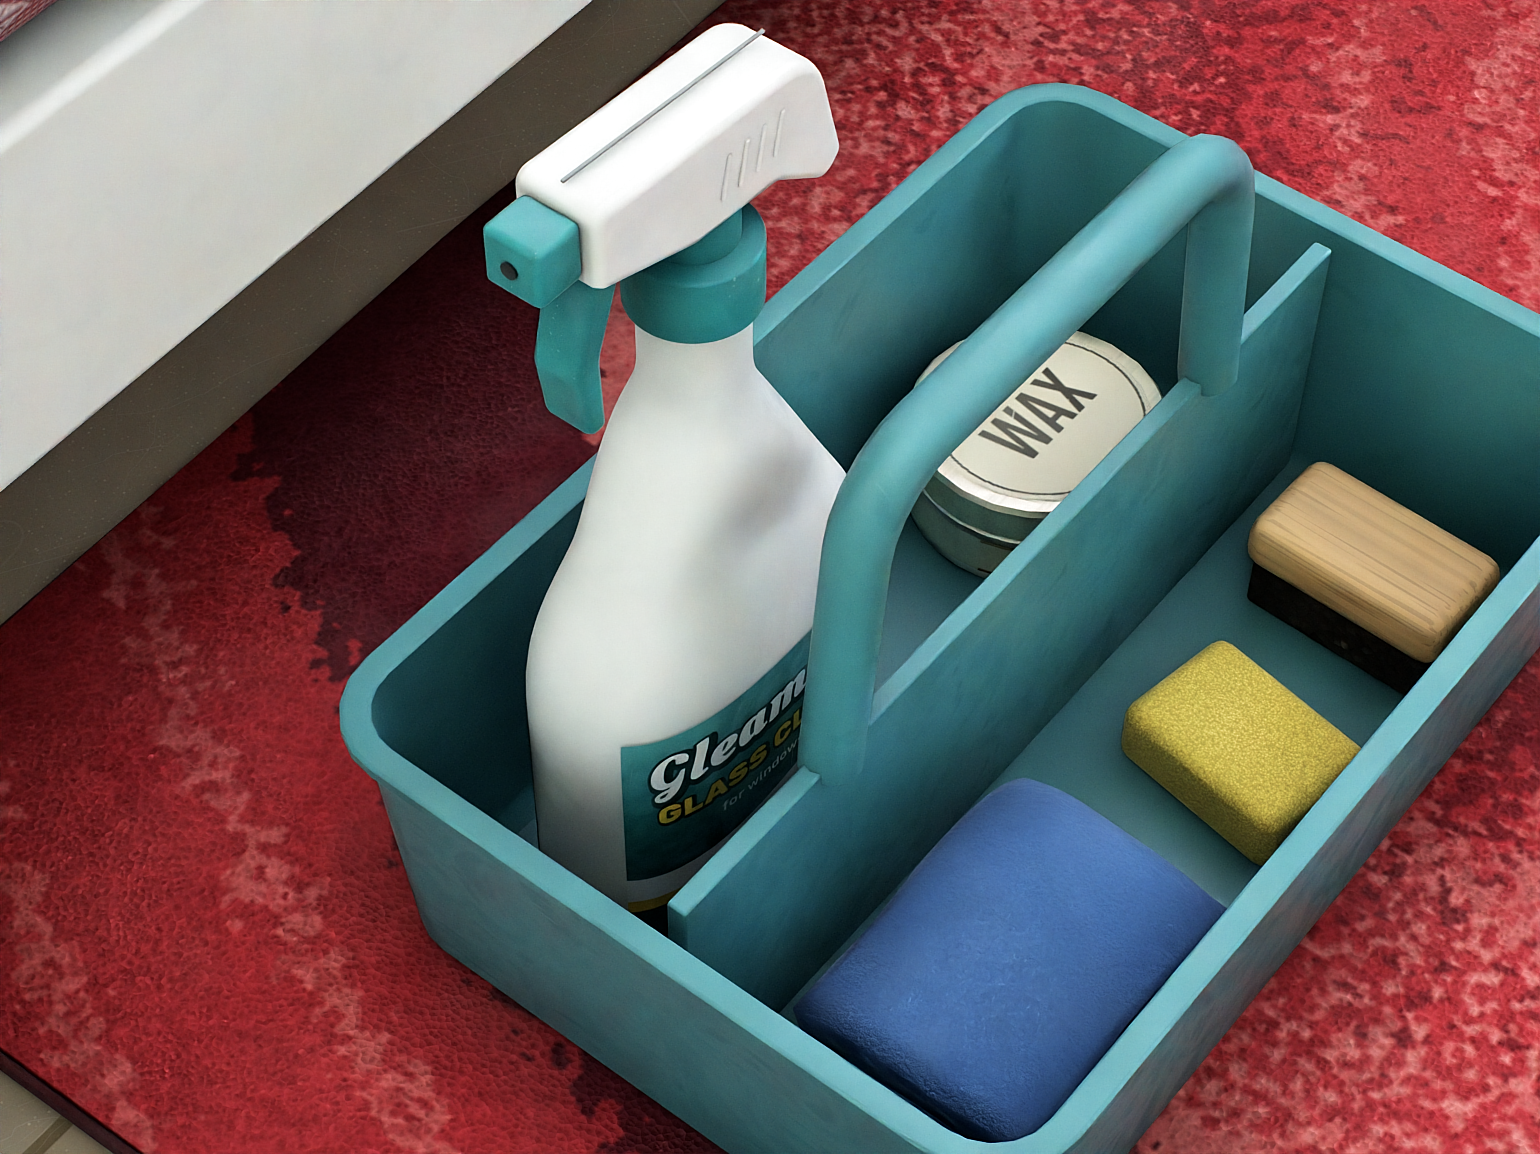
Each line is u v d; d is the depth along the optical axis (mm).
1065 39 1076
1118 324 958
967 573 913
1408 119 1050
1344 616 876
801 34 1077
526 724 842
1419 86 1061
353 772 871
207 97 676
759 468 722
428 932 827
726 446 712
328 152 724
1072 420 906
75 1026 817
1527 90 1060
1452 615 859
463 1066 810
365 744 759
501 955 798
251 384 975
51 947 833
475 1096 804
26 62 641
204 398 971
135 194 671
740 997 712
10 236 642
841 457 921
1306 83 1061
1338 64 1068
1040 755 870
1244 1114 801
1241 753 844
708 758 765
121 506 942
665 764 756
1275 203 886
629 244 636
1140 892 794
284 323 992
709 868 735
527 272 623
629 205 628
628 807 766
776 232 1012
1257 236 898
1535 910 842
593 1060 811
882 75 1063
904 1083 761
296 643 901
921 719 791
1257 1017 820
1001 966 779
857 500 695
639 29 1086
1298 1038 816
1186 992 714
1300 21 1082
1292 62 1068
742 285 677
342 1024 818
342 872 849
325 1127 798
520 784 854
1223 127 1047
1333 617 883
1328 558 871
